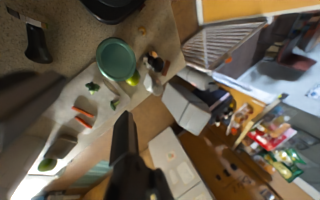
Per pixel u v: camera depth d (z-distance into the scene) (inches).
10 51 6.93
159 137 83.75
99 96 11.73
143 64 12.12
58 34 7.56
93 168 77.28
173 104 50.93
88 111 12.21
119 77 6.38
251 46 72.96
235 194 59.06
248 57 79.88
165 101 58.93
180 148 68.73
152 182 1.98
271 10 23.05
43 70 8.38
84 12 7.49
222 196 61.54
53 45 7.78
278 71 76.91
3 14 5.93
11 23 6.26
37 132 11.21
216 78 59.36
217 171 70.58
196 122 40.85
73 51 8.57
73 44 8.30
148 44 10.99
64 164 16.15
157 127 81.58
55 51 8.04
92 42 8.80
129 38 9.89
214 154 77.98
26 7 6.17
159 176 2.07
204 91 64.58
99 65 5.45
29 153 10.16
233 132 62.65
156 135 88.37
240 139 51.26
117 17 7.52
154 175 2.03
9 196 7.89
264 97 39.31
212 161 75.91
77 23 7.68
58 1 6.62
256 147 64.06
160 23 10.26
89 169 76.10
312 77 62.58
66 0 6.76
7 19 6.10
